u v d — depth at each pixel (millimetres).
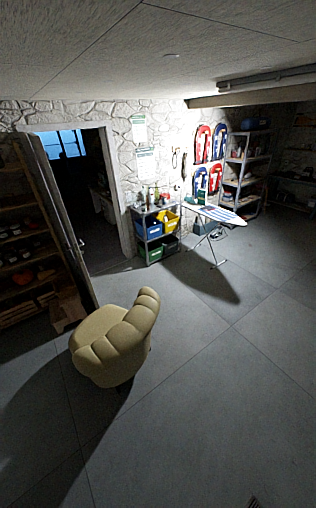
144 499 1286
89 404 1727
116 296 2756
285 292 2680
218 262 3279
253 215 4460
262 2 380
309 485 1303
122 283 2966
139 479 1357
